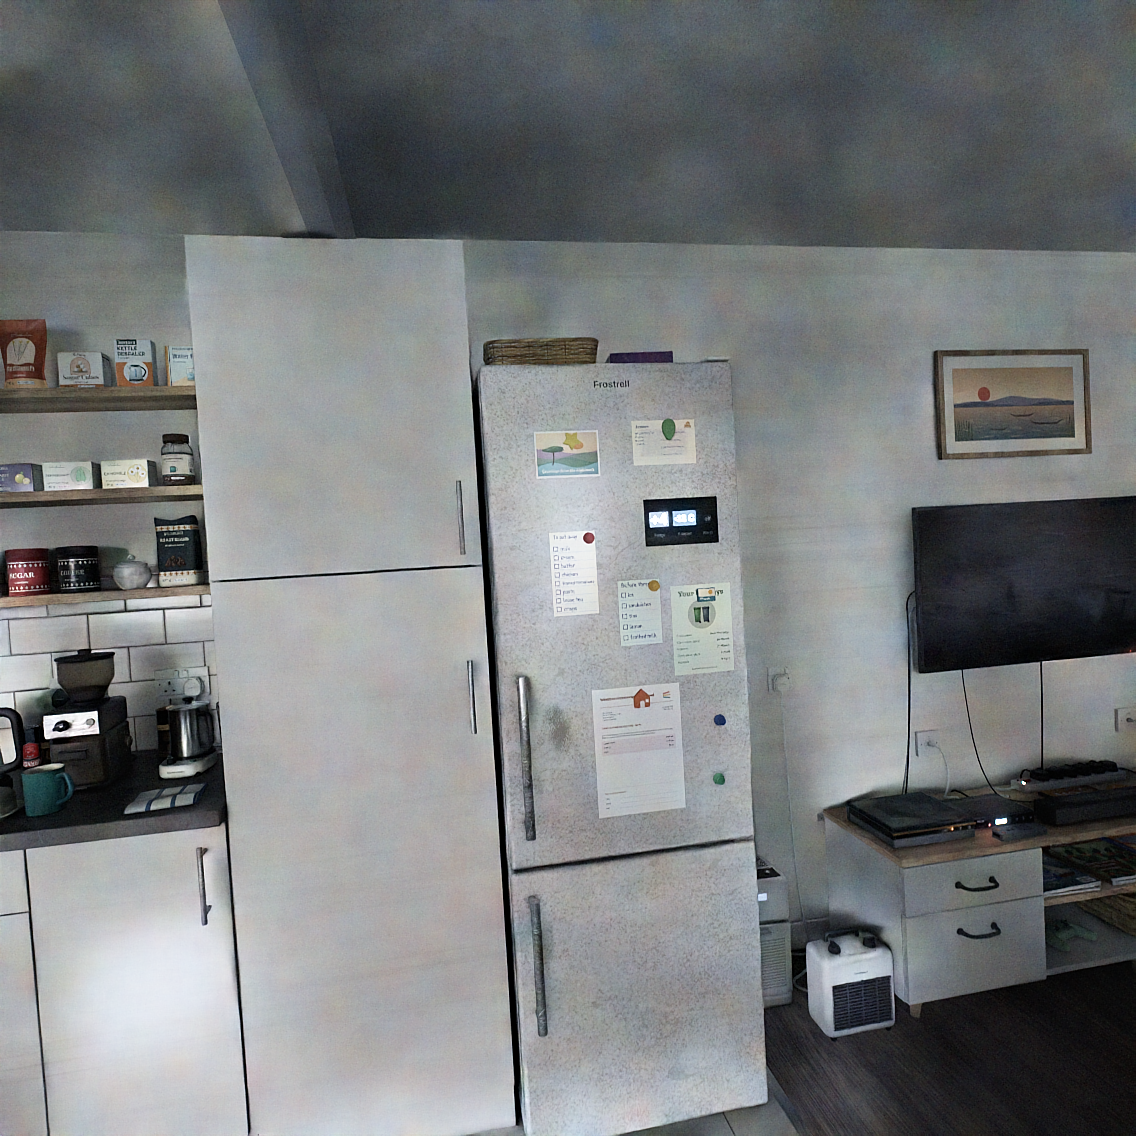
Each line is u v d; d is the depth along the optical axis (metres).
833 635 2.476
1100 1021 2.028
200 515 2.101
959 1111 1.746
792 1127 1.728
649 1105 1.689
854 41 1.422
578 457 1.623
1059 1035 1.983
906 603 2.449
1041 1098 1.771
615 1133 1.676
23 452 2.014
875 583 2.501
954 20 1.379
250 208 1.948
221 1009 1.590
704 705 1.692
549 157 1.780
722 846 1.713
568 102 1.564
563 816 1.636
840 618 2.480
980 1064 1.894
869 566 2.495
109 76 1.398
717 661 1.695
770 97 1.588
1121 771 2.515
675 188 1.974
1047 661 2.634
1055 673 2.641
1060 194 2.148
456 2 1.261
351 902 1.636
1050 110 1.702
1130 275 2.663
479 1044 1.696
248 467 1.576
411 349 1.633
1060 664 2.645
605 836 1.655
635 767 1.664
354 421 1.614
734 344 2.388
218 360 1.560
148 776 1.820
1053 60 1.517
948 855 2.030
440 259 1.641
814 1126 1.727
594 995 1.659
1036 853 2.083
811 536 2.453
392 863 1.651
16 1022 1.517
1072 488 2.637
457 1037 1.687
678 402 1.664
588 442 1.627
